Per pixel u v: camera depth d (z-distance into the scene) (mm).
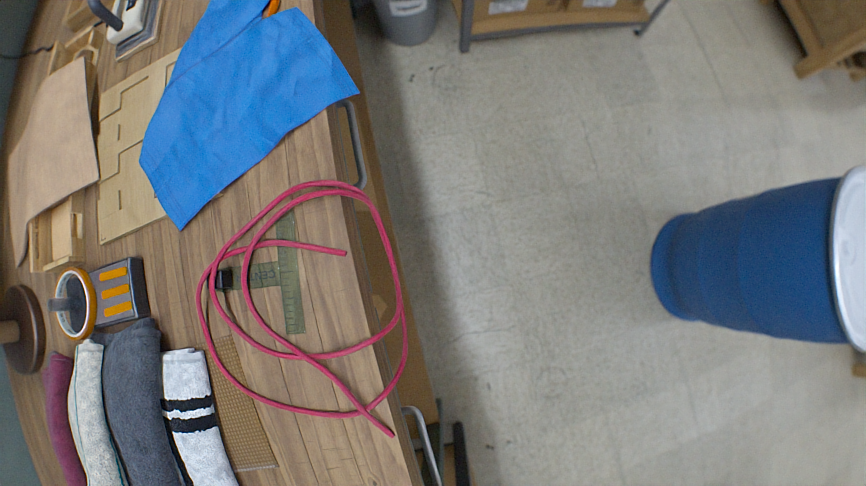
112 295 276
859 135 1260
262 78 311
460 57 1262
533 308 1191
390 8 1022
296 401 293
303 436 290
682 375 1169
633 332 1183
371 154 998
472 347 1181
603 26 1195
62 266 284
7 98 328
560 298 1193
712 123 1247
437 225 1212
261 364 295
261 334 298
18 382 288
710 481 1128
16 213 297
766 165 1235
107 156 304
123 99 314
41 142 267
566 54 1265
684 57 1272
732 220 801
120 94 311
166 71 313
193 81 303
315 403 293
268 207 300
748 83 1268
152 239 304
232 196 307
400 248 1206
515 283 1197
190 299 300
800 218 559
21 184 291
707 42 1282
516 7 1097
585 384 1169
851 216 467
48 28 334
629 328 1184
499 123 1240
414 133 1237
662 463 1140
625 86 1256
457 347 1181
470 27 1107
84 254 300
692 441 1146
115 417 234
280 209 297
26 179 264
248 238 304
